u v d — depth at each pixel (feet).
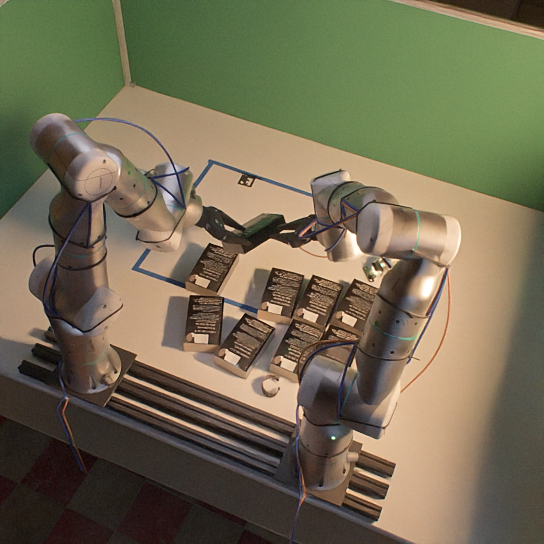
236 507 7.388
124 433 7.840
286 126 8.603
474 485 5.949
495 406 6.434
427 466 6.031
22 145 7.454
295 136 8.646
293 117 8.455
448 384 6.551
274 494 7.497
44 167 7.974
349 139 8.368
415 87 7.501
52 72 7.527
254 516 7.339
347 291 6.977
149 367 6.374
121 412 6.144
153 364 6.510
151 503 8.137
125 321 6.793
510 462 6.099
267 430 6.156
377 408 4.682
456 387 6.536
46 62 7.373
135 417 6.087
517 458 6.126
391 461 6.040
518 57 6.825
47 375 6.286
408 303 4.327
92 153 4.237
